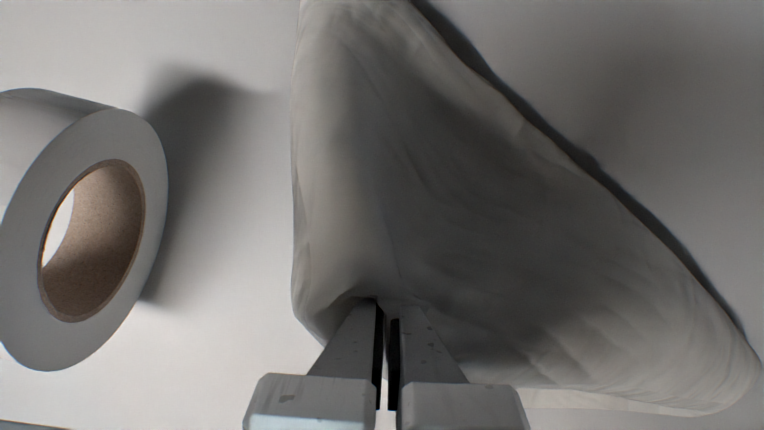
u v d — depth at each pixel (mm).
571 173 206
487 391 65
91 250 218
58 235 245
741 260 235
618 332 153
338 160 130
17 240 139
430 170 178
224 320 243
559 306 148
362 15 179
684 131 236
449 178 184
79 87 245
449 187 182
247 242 242
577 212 189
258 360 242
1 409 246
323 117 142
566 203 192
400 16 197
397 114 172
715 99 235
